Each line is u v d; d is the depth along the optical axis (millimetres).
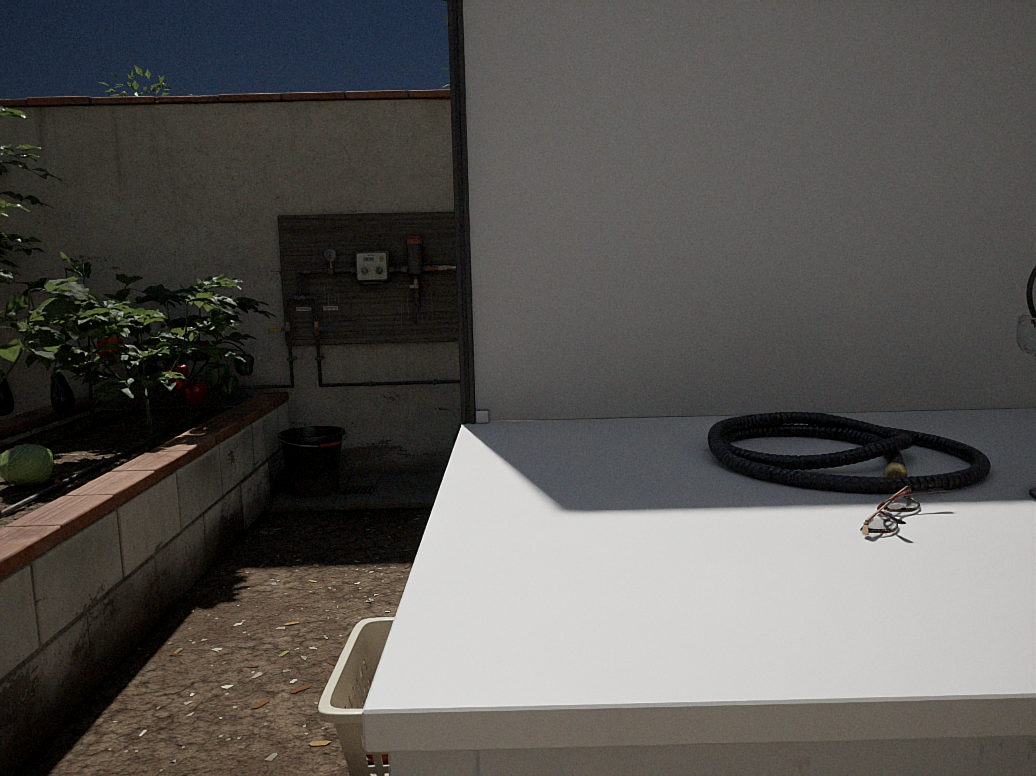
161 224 3775
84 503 2012
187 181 3751
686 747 418
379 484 3750
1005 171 1140
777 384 1181
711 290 1162
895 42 1115
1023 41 1116
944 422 1096
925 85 1123
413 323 3847
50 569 1798
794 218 1148
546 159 1137
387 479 3839
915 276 1160
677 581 562
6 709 1621
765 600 526
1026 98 1126
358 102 3722
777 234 1151
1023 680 418
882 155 1137
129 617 2174
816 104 1127
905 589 538
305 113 3723
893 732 406
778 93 1125
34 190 3737
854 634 475
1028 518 680
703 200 1145
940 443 923
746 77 1122
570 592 548
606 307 1165
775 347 1174
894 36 1114
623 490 797
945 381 1181
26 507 2208
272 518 3363
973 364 1178
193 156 3736
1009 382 1181
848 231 1151
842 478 768
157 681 2015
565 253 1155
